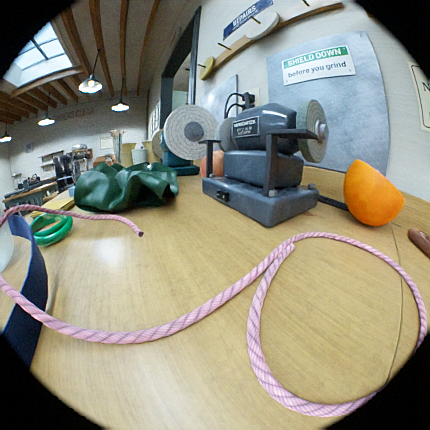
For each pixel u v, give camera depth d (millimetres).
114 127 3246
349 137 185
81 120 2577
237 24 290
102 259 80
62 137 2387
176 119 299
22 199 988
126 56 1477
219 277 77
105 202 143
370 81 93
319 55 152
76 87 1732
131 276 71
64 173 1518
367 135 149
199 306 58
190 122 316
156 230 126
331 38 99
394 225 113
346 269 68
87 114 2617
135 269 77
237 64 395
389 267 53
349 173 130
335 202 211
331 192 231
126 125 3421
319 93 205
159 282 70
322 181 246
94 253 84
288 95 276
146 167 303
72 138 2606
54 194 1457
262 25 191
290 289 64
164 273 77
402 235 84
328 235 107
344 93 156
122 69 1712
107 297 53
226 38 379
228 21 316
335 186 221
